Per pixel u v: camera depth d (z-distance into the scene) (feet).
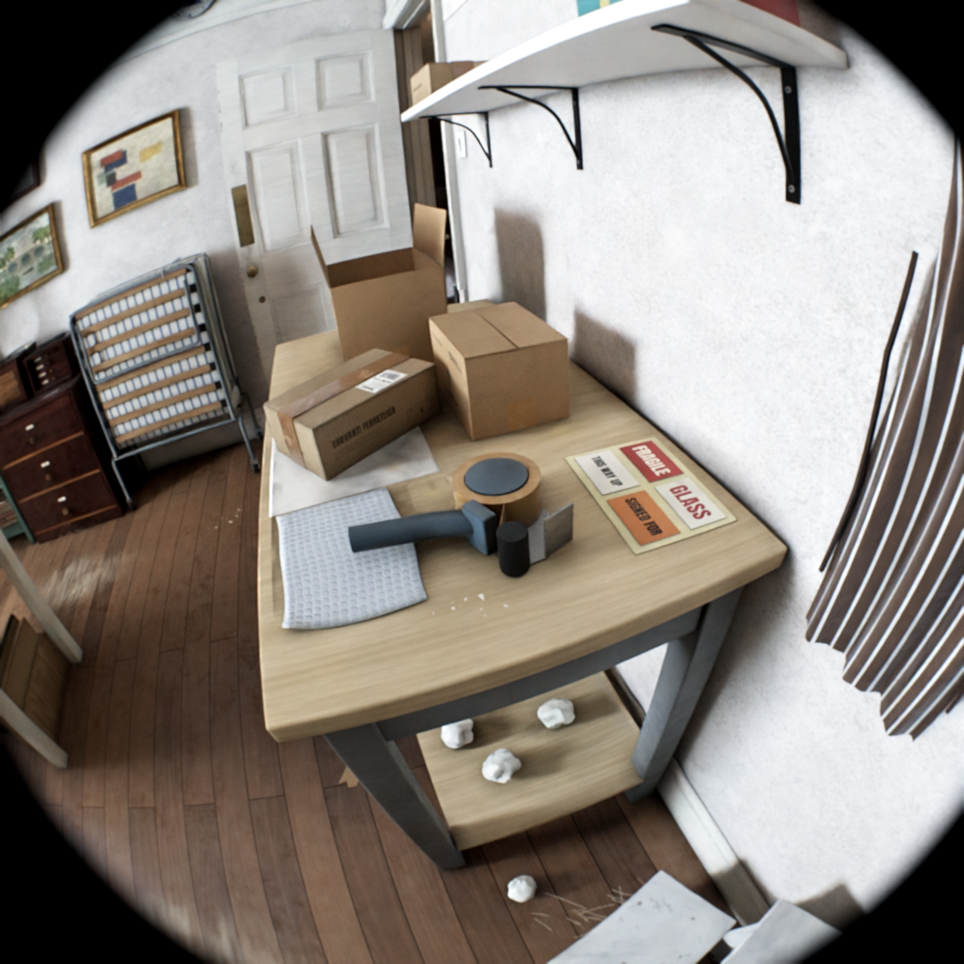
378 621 1.704
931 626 1.146
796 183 1.273
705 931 1.898
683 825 3.140
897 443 1.118
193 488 7.595
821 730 1.749
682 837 3.122
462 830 2.905
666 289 2.222
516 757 3.377
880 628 1.294
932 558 1.063
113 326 5.708
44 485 6.111
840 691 1.629
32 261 5.189
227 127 5.316
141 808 3.167
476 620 1.689
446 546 1.994
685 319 2.161
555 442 2.541
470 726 3.462
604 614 1.667
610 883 2.888
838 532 1.485
